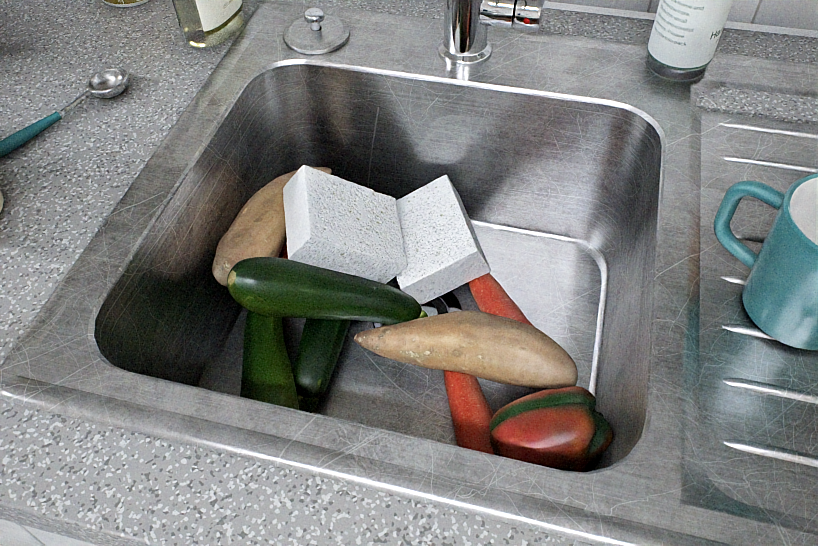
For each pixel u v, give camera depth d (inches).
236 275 23.45
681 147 24.05
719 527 16.06
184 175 23.89
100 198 23.31
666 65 25.80
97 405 18.31
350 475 16.97
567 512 16.29
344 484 16.98
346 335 27.78
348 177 31.45
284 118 29.32
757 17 28.09
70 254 21.80
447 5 25.98
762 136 24.67
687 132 24.52
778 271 17.95
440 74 26.96
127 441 17.83
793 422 17.90
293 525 16.40
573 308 28.34
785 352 19.19
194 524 16.47
